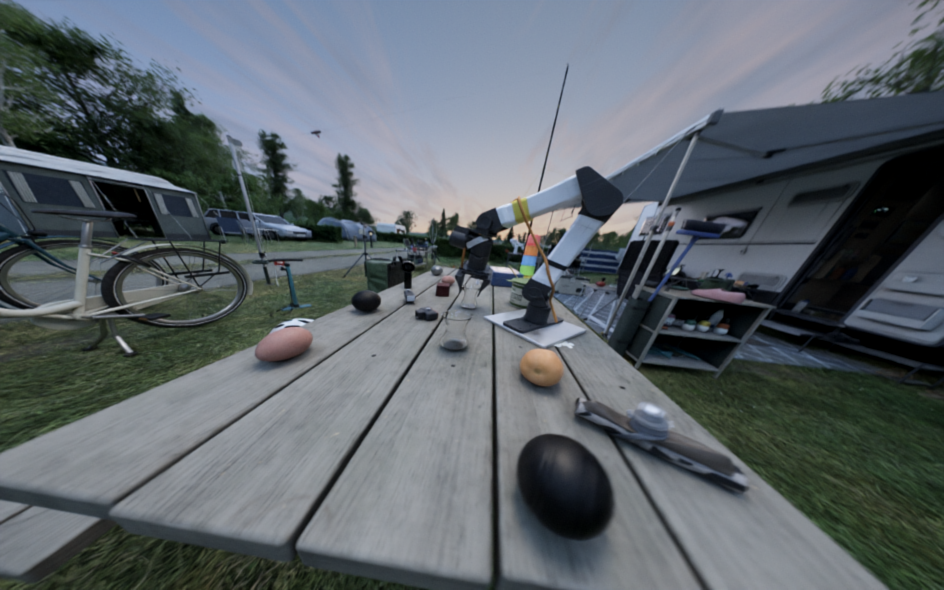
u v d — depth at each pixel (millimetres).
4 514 312
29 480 162
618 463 220
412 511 165
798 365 1926
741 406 1254
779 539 170
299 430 222
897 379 1842
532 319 553
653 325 1497
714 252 3540
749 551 161
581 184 408
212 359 1229
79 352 1178
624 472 211
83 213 1051
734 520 180
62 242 1395
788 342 2540
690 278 3428
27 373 1006
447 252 9863
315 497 169
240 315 1842
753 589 142
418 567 138
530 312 553
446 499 175
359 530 152
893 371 1837
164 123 16373
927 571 620
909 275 1811
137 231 7968
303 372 315
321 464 192
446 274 1318
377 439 220
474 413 266
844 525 716
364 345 401
